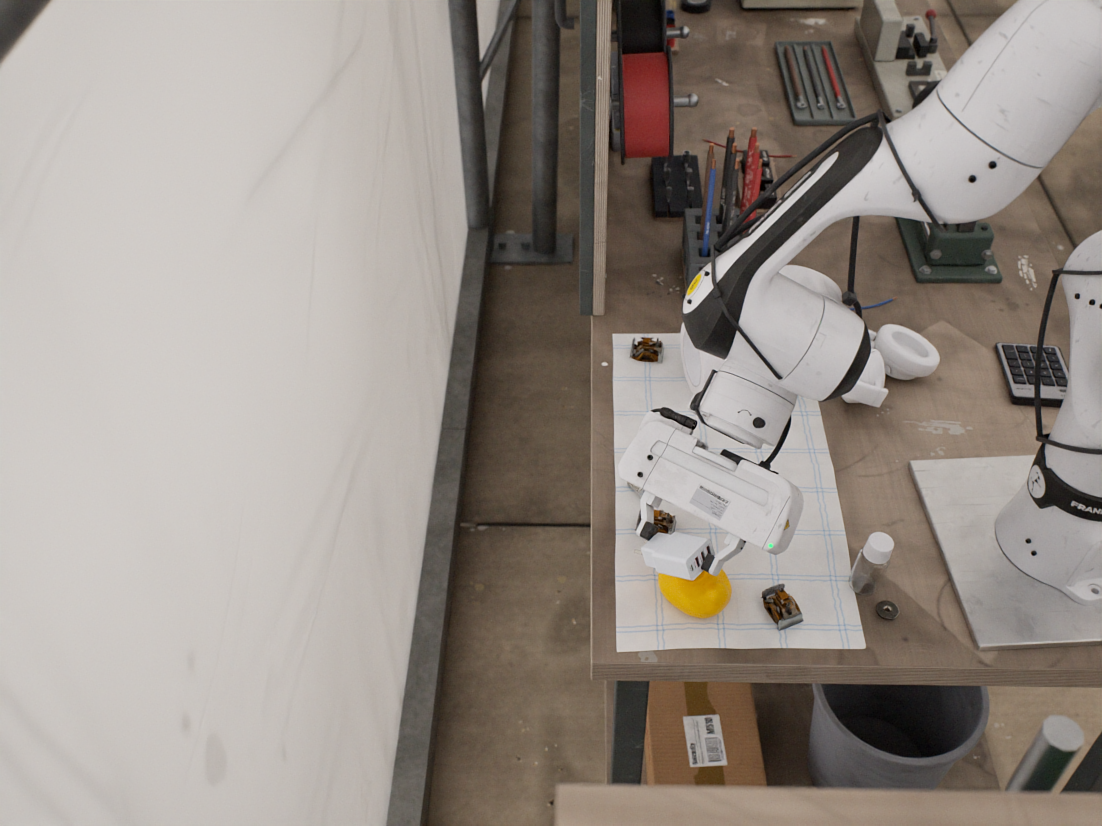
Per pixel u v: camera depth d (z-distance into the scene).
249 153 1.145
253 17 1.150
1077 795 0.493
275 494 1.245
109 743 0.819
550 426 2.735
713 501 1.119
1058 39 0.804
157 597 0.906
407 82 2.128
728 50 2.213
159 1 0.899
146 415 0.890
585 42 1.326
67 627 0.754
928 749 1.848
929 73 2.060
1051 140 0.846
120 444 0.839
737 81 2.123
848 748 1.645
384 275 1.910
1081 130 3.671
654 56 1.473
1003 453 1.422
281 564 1.272
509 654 2.270
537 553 2.455
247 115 1.135
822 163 0.950
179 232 0.953
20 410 0.693
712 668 1.215
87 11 0.769
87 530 0.784
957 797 0.493
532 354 2.927
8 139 0.668
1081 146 3.601
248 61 1.136
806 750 1.891
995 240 1.747
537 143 2.963
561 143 3.672
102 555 0.807
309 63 1.382
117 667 0.835
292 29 1.301
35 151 0.702
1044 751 0.655
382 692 1.916
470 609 2.351
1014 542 1.278
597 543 1.329
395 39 1.992
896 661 1.206
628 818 0.489
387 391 1.950
